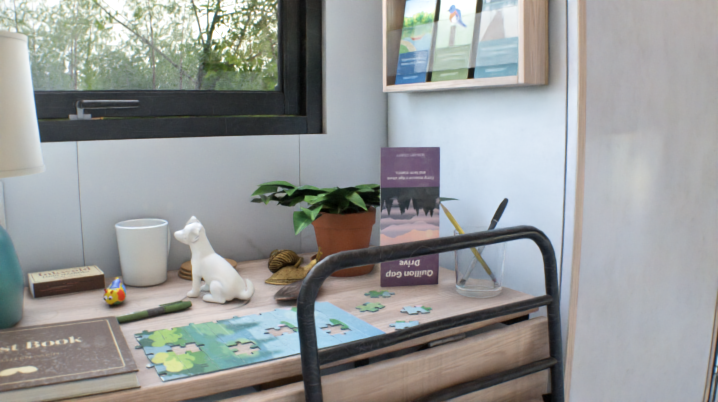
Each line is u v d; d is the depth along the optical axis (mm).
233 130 1058
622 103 871
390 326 725
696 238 1049
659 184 953
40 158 688
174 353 626
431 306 804
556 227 855
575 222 827
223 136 1038
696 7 984
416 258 904
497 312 742
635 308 949
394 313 776
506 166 936
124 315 723
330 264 607
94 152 915
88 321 667
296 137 1109
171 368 585
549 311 791
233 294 817
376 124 1203
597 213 859
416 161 887
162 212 985
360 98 1177
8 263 668
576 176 821
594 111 833
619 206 890
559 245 852
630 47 873
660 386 1036
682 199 1003
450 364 715
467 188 1019
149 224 948
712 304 1122
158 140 971
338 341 671
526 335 788
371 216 971
